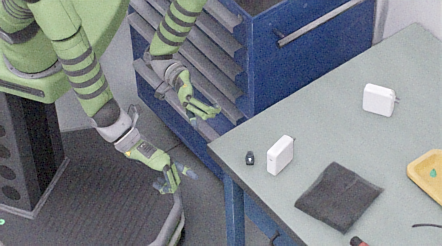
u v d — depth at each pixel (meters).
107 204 3.919
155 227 3.852
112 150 4.071
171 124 4.280
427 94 3.415
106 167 4.022
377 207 3.160
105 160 4.044
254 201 3.317
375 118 3.363
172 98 4.097
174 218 3.881
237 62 3.622
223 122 3.906
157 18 3.916
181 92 3.214
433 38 3.561
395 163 3.255
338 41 3.744
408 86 3.438
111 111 2.873
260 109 3.700
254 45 3.497
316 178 3.231
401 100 3.404
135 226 3.856
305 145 3.308
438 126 3.335
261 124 3.364
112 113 2.875
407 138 3.311
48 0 2.664
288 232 3.145
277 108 3.401
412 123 3.346
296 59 3.663
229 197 3.443
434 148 3.284
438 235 3.094
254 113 3.692
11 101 3.555
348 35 3.758
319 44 3.691
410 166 3.207
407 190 3.193
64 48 2.725
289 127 3.353
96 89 2.815
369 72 3.480
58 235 3.846
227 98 3.800
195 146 4.192
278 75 3.654
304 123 3.361
